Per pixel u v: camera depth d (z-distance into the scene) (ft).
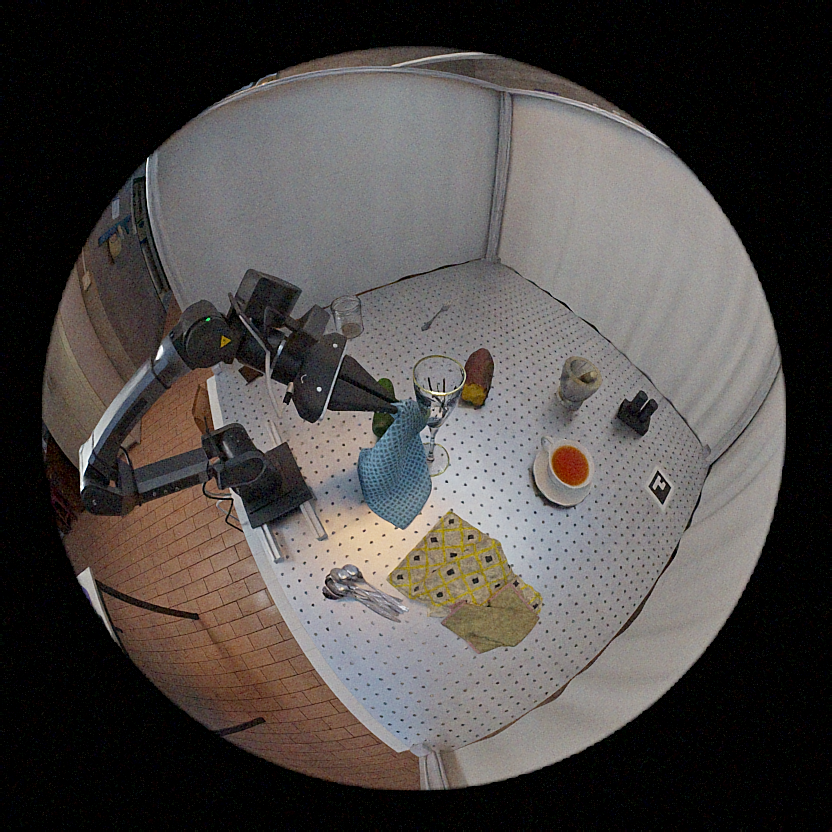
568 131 1.411
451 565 1.442
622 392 2.294
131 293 4.406
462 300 2.948
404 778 1.220
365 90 1.137
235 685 2.239
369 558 1.590
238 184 1.433
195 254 1.651
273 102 0.844
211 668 2.312
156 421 4.874
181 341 0.794
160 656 1.965
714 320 1.364
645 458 1.911
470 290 3.068
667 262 1.589
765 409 0.827
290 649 2.846
